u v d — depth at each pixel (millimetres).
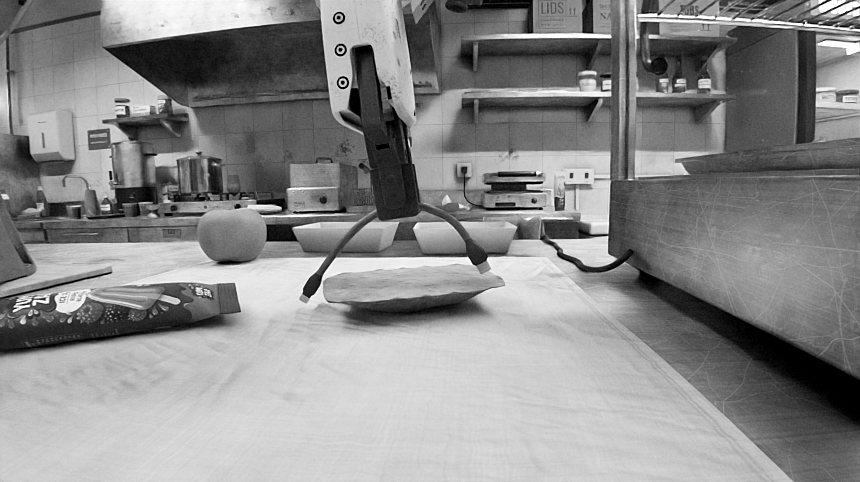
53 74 2475
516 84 2295
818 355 175
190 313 266
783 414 154
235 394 185
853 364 154
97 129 2509
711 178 271
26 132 2552
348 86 247
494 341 249
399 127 277
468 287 294
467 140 2361
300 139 2427
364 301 267
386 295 278
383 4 243
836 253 165
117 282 424
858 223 153
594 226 1776
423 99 2344
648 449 139
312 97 2346
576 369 207
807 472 118
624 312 301
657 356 218
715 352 221
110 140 2512
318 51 2304
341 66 245
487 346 242
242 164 2474
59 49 2447
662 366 206
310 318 299
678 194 314
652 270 363
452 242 576
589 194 2357
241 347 242
